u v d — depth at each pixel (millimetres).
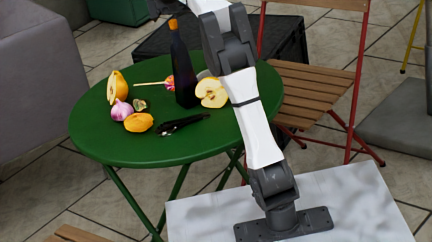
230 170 2420
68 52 2833
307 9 4246
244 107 1525
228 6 1513
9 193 3209
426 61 2927
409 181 2814
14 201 3152
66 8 4475
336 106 3341
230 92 1536
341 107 3326
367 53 3697
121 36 4376
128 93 2232
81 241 2089
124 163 1929
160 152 1935
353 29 3938
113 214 2958
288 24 3117
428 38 2877
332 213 1626
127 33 4397
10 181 3287
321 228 1578
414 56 3591
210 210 1707
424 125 2991
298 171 2986
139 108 2128
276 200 1568
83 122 2133
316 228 1579
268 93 2091
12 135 2809
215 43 1496
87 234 2111
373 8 4107
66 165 3316
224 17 1525
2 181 3302
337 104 3353
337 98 2491
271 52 2933
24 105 2794
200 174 3083
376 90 3394
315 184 1721
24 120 2816
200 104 2104
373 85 3435
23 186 3236
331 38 3895
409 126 3003
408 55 3465
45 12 2863
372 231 1556
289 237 1581
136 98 2197
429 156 2879
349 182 1705
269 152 1538
